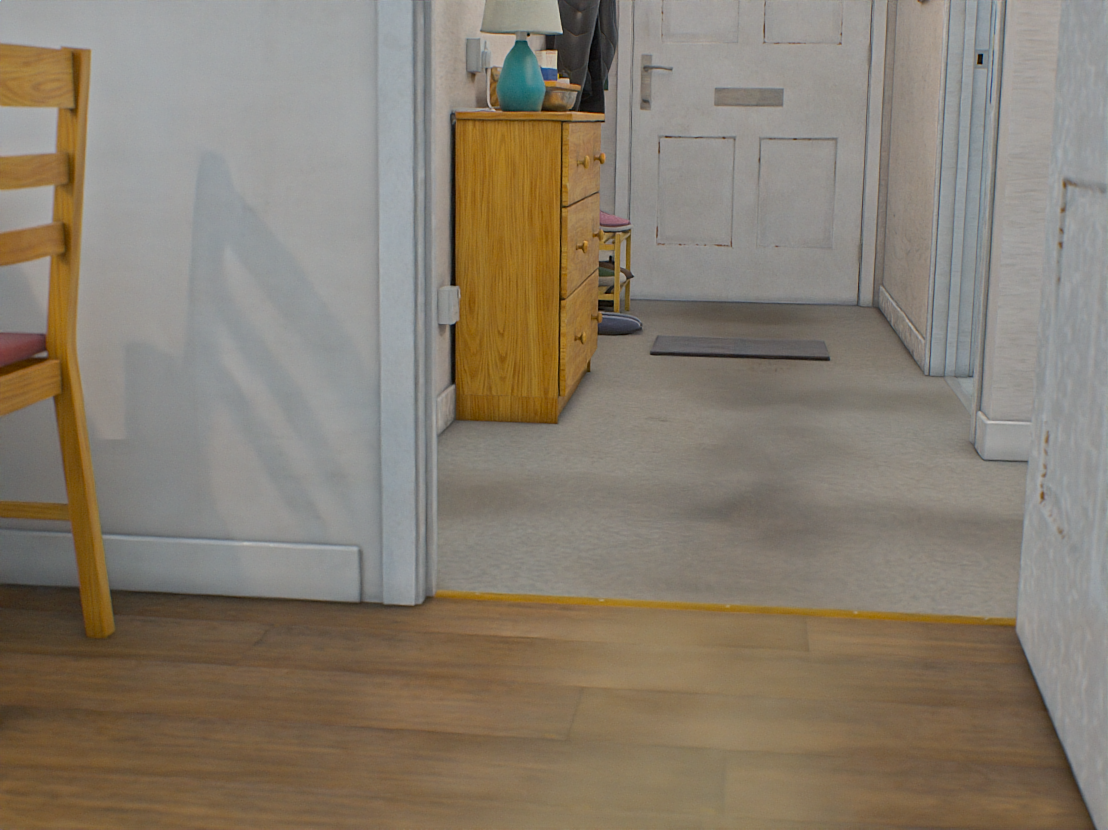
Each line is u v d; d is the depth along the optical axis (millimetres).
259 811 1765
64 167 2187
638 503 3201
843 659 2289
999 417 3635
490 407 4032
